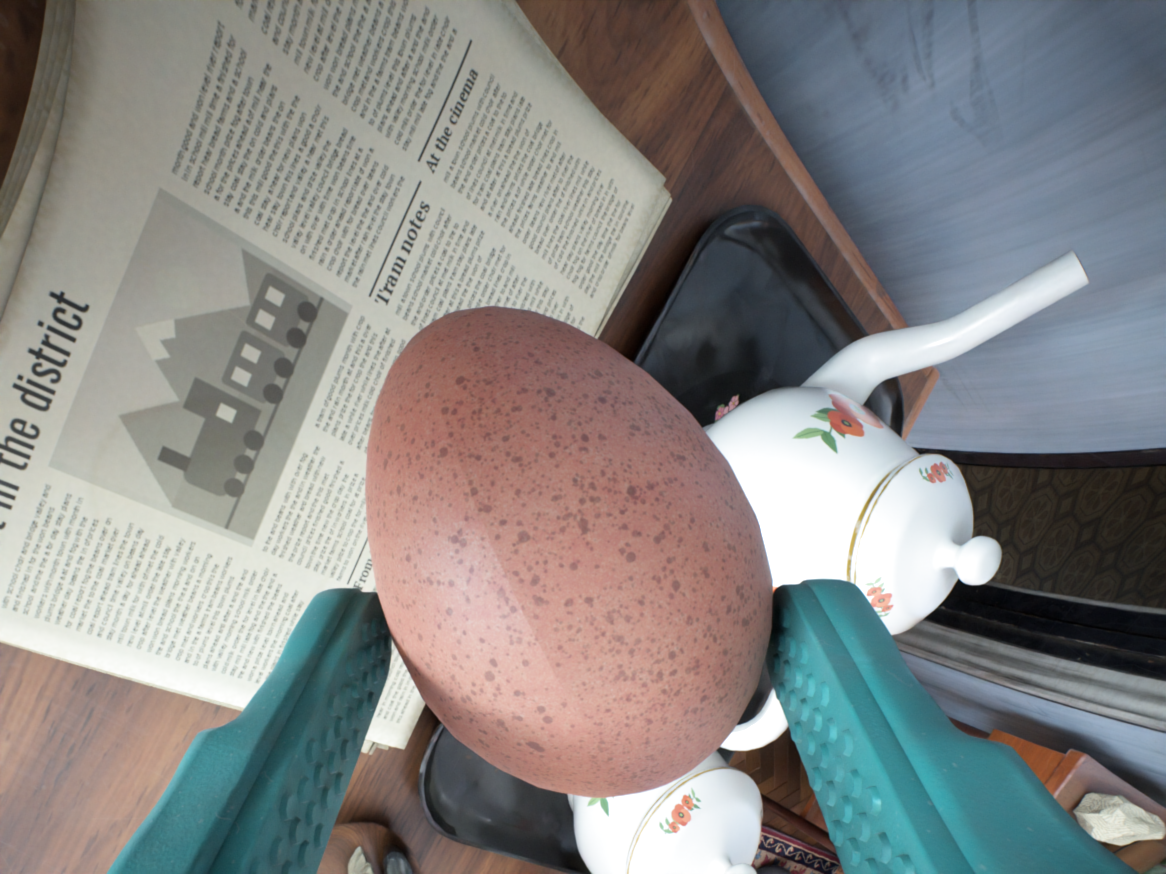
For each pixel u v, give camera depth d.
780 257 0.335
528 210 0.258
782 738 1.711
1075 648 1.119
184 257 0.213
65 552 0.223
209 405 0.229
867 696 0.072
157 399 0.222
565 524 0.074
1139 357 0.404
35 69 0.203
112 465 0.222
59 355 0.206
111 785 0.272
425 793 0.328
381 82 0.222
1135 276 0.363
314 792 0.079
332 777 0.085
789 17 0.314
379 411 0.089
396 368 0.089
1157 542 2.269
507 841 0.366
